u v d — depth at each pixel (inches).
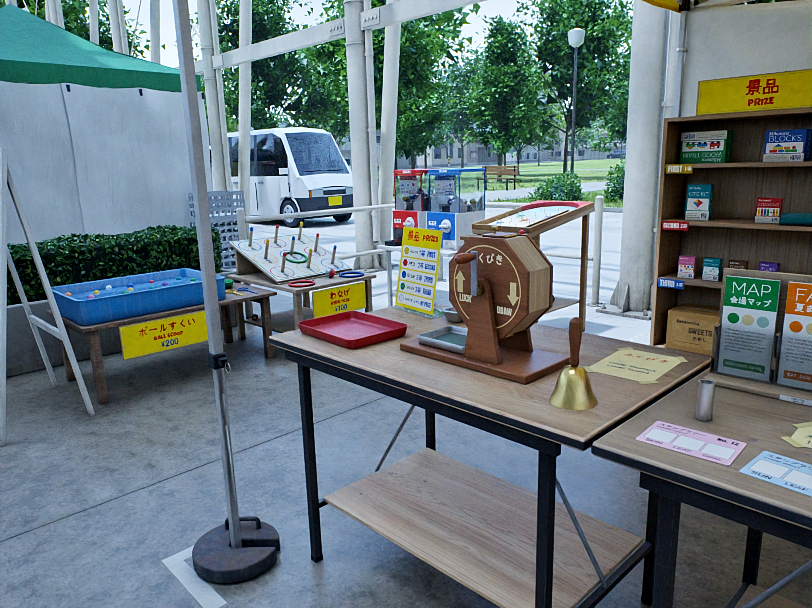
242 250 160.71
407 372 55.87
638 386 50.83
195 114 62.56
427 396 51.97
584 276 162.99
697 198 130.51
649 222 176.66
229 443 71.00
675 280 133.12
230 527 73.39
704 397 43.37
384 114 269.13
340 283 152.31
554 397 47.70
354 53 249.43
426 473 77.44
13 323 142.39
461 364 56.68
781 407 45.82
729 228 134.11
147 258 165.86
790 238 126.13
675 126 131.21
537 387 51.27
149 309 129.50
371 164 257.82
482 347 55.51
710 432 42.07
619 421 44.96
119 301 124.98
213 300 66.91
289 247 168.67
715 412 45.29
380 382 57.01
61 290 136.16
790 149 116.68
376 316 71.80
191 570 72.58
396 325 69.11
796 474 36.19
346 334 68.33
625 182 178.41
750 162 122.94
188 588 69.48
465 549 62.08
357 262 269.45
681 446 40.08
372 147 255.98
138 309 127.89
